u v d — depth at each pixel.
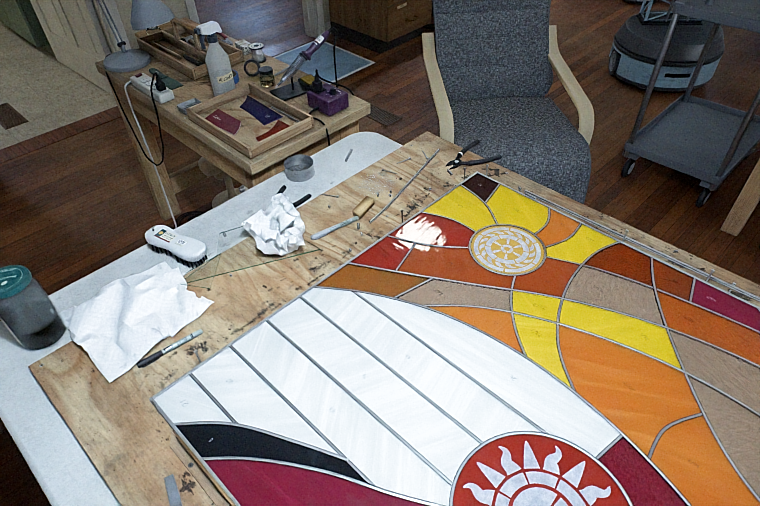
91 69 3.548
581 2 4.524
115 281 1.264
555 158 2.279
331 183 1.578
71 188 2.841
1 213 2.704
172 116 1.855
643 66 3.311
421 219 1.417
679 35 3.283
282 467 0.949
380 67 3.774
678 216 2.572
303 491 0.918
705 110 2.918
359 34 3.978
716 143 2.694
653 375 1.065
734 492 0.905
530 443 0.970
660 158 2.585
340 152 1.692
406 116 3.294
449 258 1.310
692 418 0.998
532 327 1.155
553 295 1.216
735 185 2.729
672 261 1.291
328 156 1.678
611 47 3.900
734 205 2.398
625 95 3.404
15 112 3.408
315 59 3.878
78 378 1.096
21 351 1.172
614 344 1.119
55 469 0.983
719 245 2.426
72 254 2.481
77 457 0.998
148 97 1.930
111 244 2.524
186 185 2.625
